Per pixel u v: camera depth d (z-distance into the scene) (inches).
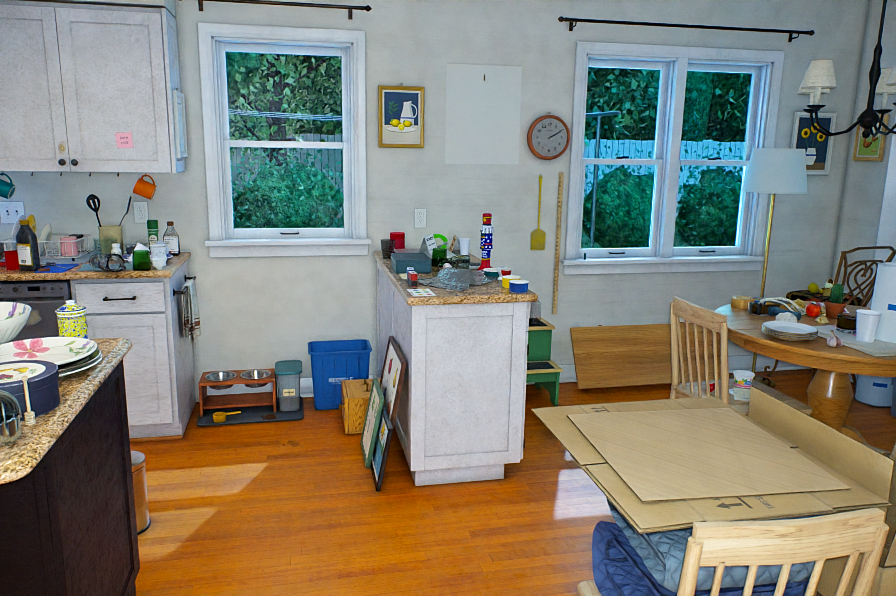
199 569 99.78
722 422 66.99
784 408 64.92
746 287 188.65
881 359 104.08
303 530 110.24
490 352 121.06
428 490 123.68
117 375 84.16
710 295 186.88
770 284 190.01
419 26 157.15
